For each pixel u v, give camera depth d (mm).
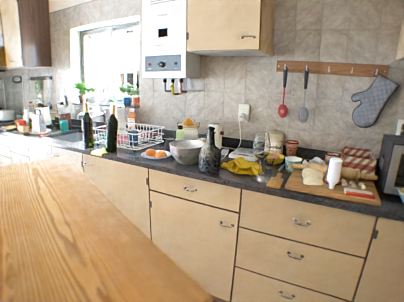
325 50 1414
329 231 1090
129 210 1685
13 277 437
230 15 1335
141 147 1807
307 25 1428
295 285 1228
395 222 947
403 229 937
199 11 1412
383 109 1334
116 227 628
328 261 1119
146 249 548
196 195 1396
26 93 3034
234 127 1809
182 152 1398
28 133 2248
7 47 2452
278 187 1148
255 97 1689
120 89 2211
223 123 1845
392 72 1272
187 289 439
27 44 2368
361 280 1060
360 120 1366
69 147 1804
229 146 1838
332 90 1448
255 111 1711
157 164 1454
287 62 1522
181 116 1999
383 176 1097
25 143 2200
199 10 1411
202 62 1814
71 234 586
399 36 1216
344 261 1082
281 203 1174
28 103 3055
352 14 1299
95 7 2178
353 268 1068
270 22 1432
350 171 1186
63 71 2580
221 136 1748
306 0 1395
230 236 1350
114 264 495
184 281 458
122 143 1787
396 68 1260
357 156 1431
